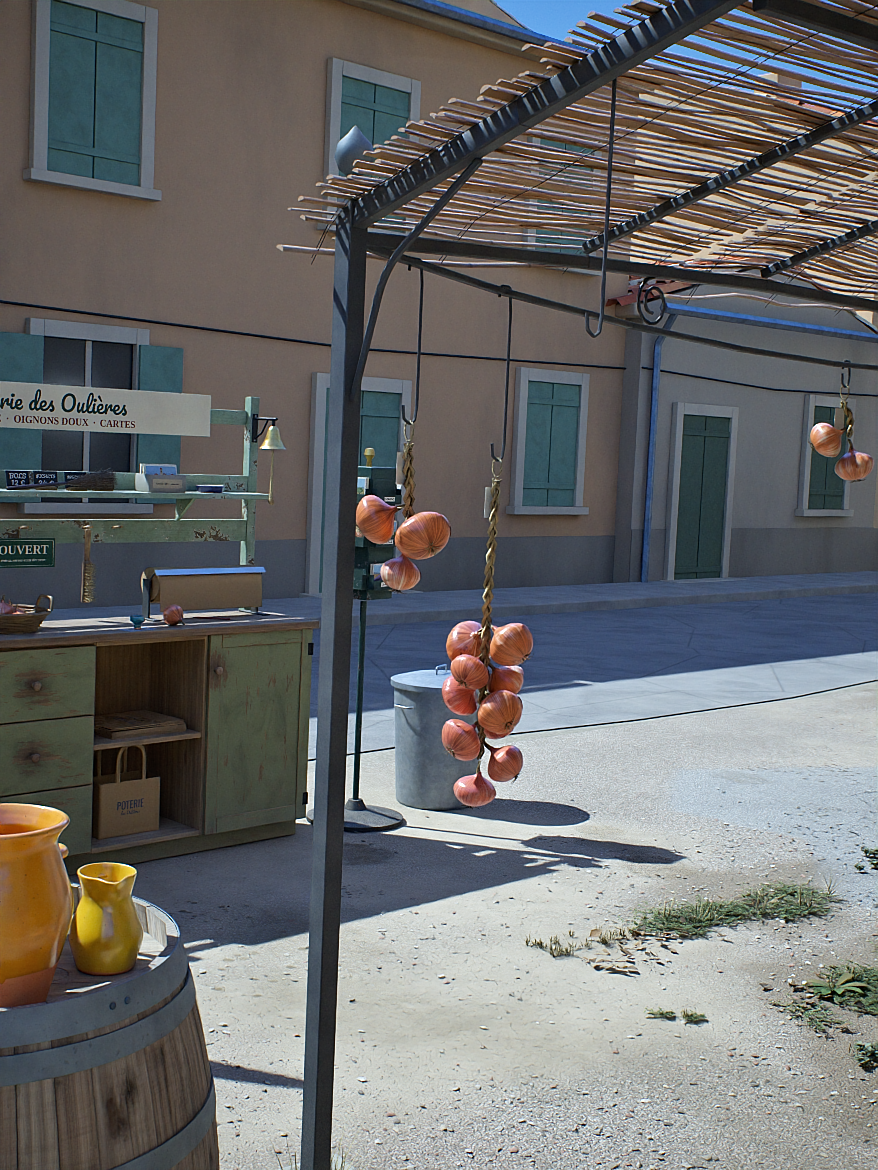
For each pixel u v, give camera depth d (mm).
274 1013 4298
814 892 5690
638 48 2051
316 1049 2651
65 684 5362
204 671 5799
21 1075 1883
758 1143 3618
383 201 2455
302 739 6143
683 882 5807
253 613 6258
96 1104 1938
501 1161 3468
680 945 5060
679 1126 3691
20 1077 1882
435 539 2641
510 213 2718
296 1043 4089
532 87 2197
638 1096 3850
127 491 5844
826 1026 4390
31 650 5257
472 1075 3934
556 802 7036
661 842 6394
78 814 5452
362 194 2488
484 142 2277
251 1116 3643
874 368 3727
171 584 5908
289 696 6081
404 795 6824
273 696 6025
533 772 7666
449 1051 4086
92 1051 1942
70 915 2004
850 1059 4151
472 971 4716
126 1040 1984
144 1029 2015
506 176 2539
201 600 6009
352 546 2586
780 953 5022
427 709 6705
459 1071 3956
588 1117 3717
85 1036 1943
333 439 2563
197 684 5833
